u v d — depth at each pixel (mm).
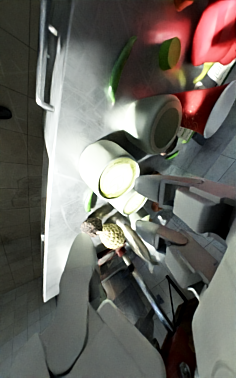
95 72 121
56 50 244
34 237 1265
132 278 865
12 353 1153
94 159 139
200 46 155
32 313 1461
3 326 1278
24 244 1231
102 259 500
